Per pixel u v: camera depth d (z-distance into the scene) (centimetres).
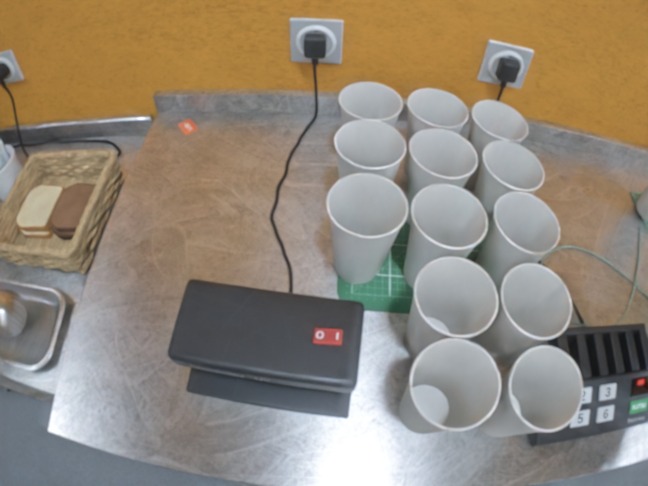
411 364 50.1
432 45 61.0
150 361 49.2
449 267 43.9
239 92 70.6
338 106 71.6
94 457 118.0
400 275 56.3
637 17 46.3
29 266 62.6
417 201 47.4
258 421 45.9
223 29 60.9
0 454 111.4
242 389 46.8
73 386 46.4
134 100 74.1
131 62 66.1
